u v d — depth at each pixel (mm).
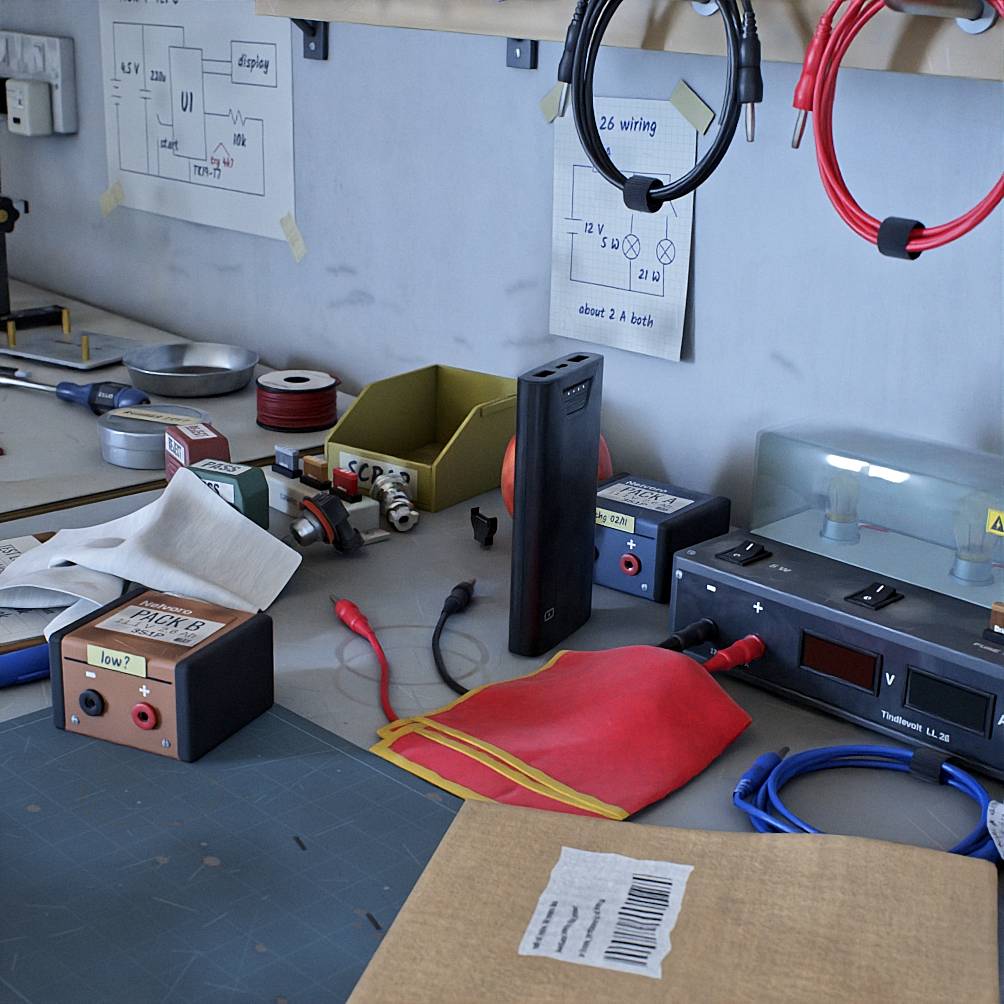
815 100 657
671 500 937
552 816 676
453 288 1226
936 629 744
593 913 609
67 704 735
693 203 1040
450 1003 555
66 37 1571
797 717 783
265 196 1379
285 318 1394
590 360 835
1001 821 663
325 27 1275
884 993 568
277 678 807
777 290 1005
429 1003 554
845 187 661
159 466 1112
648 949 588
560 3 798
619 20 772
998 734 715
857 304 964
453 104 1188
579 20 748
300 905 614
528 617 829
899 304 942
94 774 705
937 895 620
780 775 710
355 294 1316
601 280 1107
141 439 1102
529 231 1155
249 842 656
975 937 600
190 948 586
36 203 1679
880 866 633
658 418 1098
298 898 618
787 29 704
